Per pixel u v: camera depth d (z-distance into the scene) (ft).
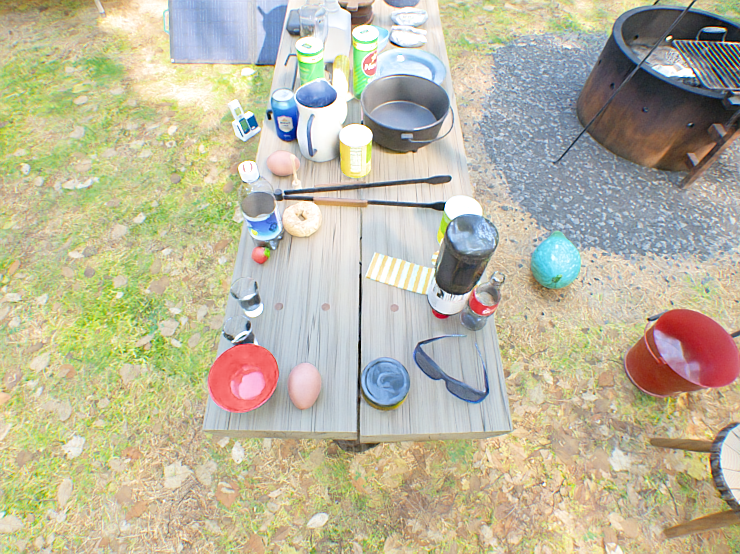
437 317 2.675
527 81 8.296
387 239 3.013
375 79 3.416
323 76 3.499
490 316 2.701
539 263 5.414
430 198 3.228
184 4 8.215
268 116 3.622
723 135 6.039
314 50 3.264
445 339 2.611
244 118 7.043
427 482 4.459
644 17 7.249
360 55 3.471
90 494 4.332
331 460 4.557
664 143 6.640
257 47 8.360
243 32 8.312
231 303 2.717
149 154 7.011
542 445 4.672
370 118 3.169
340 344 2.581
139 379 4.994
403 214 3.139
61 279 5.703
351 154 3.115
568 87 8.234
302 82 3.506
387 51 4.166
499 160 7.077
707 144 6.536
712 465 3.568
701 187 6.841
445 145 3.549
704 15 7.104
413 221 3.105
